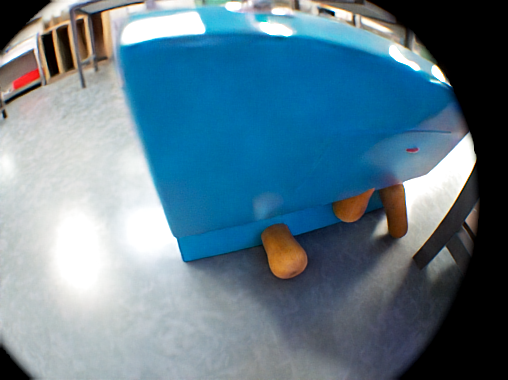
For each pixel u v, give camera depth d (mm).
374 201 416
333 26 92
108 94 1152
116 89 1213
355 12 1279
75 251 397
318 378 222
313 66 88
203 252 374
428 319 237
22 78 2026
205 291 343
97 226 444
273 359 256
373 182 263
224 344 279
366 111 125
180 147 124
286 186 203
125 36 67
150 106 93
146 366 250
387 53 87
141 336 286
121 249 403
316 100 110
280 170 174
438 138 185
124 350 267
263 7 89
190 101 96
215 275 364
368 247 378
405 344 220
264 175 175
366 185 265
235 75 88
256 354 264
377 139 159
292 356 256
